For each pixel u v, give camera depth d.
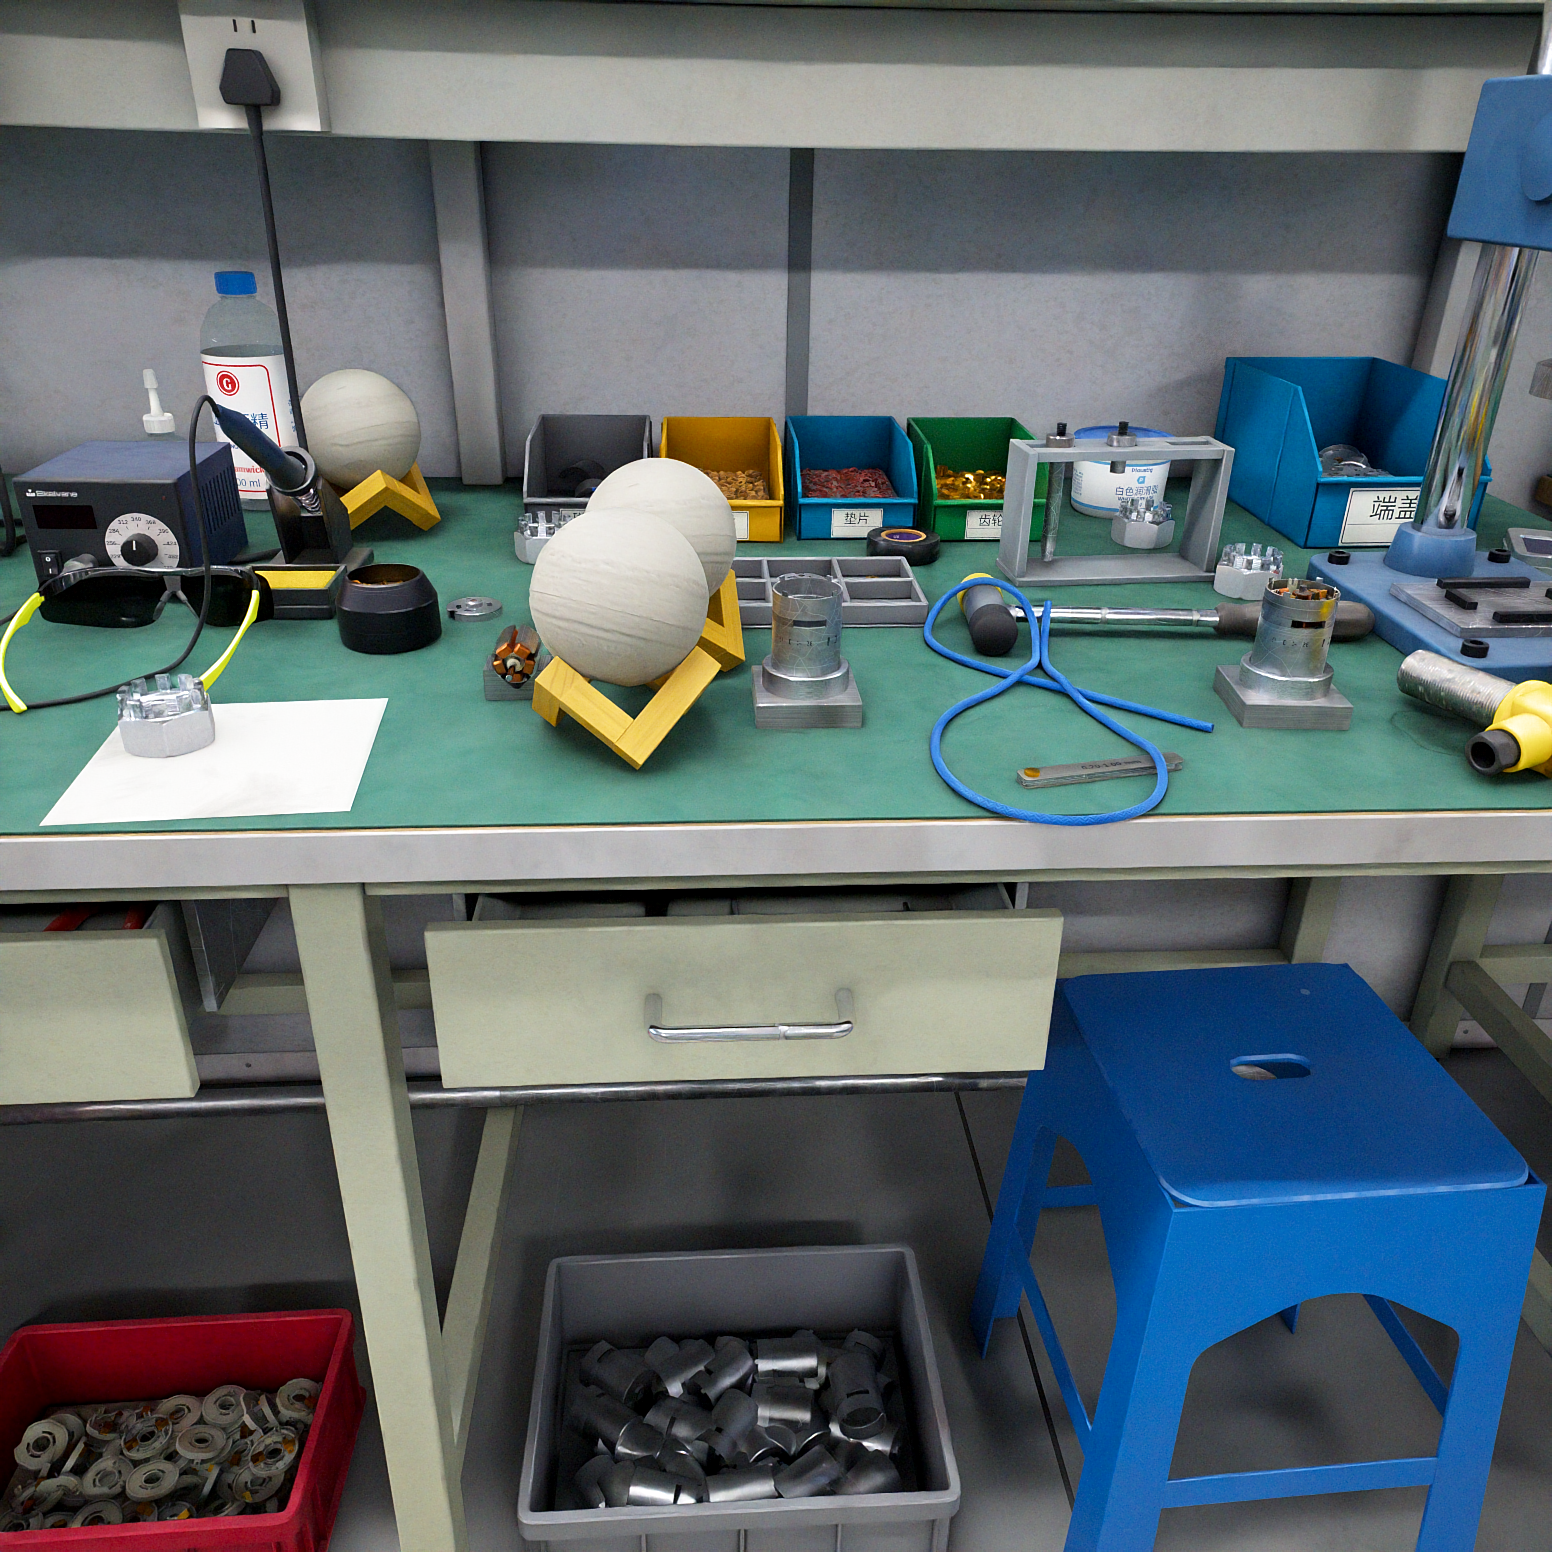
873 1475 1.125
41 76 0.966
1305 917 1.587
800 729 0.779
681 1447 1.154
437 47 0.972
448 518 1.181
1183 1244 0.897
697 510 0.795
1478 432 0.960
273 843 0.657
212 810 0.675
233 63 0.923
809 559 1.029
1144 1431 0.964
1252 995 1.101
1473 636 0.880
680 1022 0.750
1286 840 0.695
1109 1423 0.986
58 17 0.951
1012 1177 1.217
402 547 1.098
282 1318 1.197
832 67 0.994
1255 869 0.760
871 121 1.012
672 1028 0.711
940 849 0.684
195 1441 1.154
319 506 1.014
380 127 0.993
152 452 1.000
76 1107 1.317
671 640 0.700
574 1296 1.264
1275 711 0.786
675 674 0.721
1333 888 1.570
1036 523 1.138
